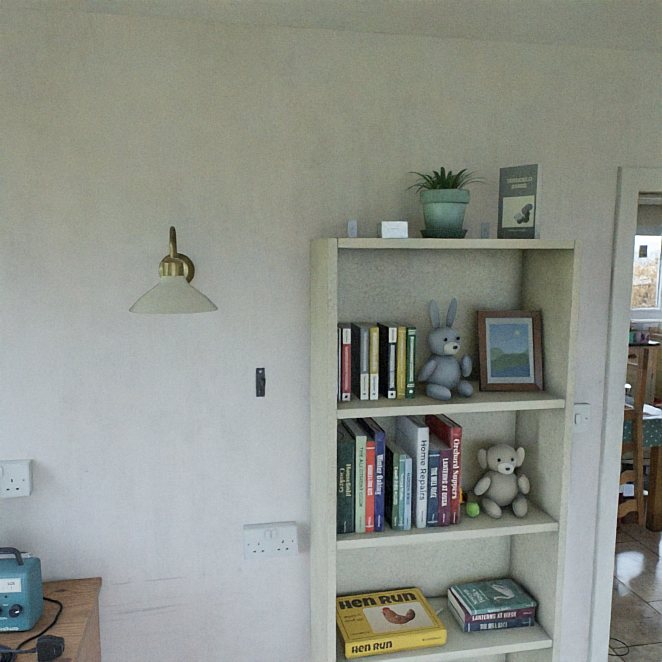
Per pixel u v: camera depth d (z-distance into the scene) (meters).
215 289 1.637
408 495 1.541
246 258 1.641
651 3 1.432
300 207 1.650
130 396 1.632
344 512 1.522
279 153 1.621
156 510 1.684
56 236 1.547
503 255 1.736
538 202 1.515
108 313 1.594
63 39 1.493
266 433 1.713
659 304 6.875
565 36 1.653
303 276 1.675
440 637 1.605
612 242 1.833
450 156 1.708
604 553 1.948
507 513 1.649
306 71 1.607
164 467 1.673
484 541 1.843
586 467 1.916
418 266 1.694
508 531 1.571
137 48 1.526
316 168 1.644
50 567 1.652
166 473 1.676
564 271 1.543
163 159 1.570
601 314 1.857
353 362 1.598
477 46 1.682
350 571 1.775
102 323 1.595
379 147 1.668
